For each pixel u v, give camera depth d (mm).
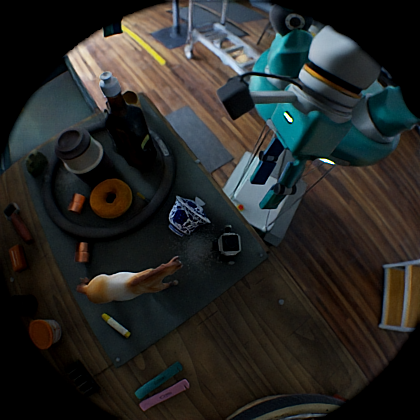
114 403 353
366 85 142
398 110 411
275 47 455
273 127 563
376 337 1234
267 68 537
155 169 520
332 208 1502
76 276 425
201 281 447
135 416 349
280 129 211
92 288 312
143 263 448
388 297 1266
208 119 1654
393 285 1293
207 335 417
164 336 409
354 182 1596
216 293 442
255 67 567
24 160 498
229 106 160
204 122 1641
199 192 511
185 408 366
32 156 454
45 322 353
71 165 403
